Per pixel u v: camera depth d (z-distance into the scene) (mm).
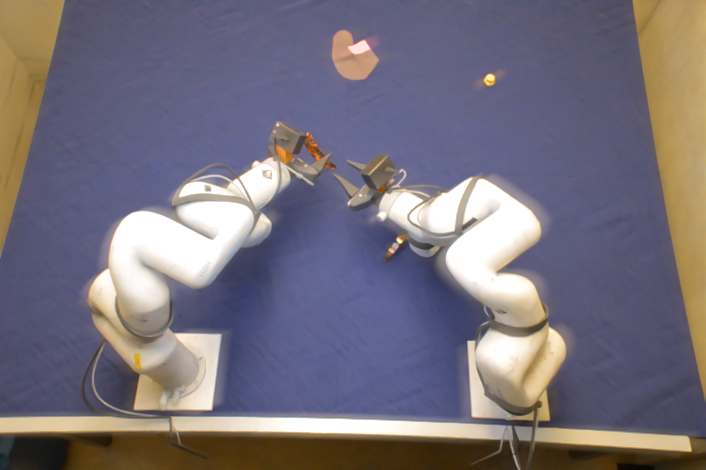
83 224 1733
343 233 1727
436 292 1664
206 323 1628
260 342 1610
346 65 1940
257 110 1878
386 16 2015
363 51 1959
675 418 1552
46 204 1755
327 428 1535
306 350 1603
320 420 1541
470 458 2320
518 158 1821
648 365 1598
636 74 1932
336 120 1867
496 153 1827
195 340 1603
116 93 1895
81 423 1539
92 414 1544
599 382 1581
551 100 1897
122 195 1767
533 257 1704
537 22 2007
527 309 1151
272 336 1616
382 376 1579
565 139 1846
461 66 1943
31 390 1566
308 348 1605
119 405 1552
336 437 2343
